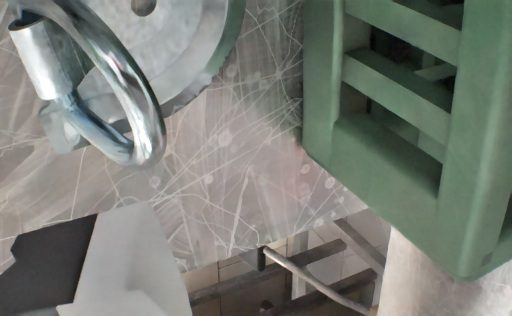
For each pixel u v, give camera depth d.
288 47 0.236
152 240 0.060
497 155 0.164
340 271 1.435
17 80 0.190
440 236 0.191
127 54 0.136
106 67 0.134
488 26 0.150
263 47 0.231
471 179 0.172
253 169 0.256
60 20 0.140
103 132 0.177
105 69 0.135
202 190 0.248
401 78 0.199
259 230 0.274
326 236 1.454
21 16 0.169
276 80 0.241
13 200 0.208
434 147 0.253
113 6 0.189
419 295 0.606
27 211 0.213
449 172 0.180
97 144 0.177
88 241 0.056
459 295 0.547
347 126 0.228
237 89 0.234
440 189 0.186
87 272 0.051
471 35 0.156
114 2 0.188
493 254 0.189
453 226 0.184
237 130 0.243
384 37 0.237
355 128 0.225
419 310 0.612
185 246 0.257
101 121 0.182
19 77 0.190
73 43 0.184
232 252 0.272
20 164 0.204
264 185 0.263
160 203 0.241
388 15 0.190
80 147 0.209
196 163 0.240
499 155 0.164
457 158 0.175
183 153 0.235
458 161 0.175
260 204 0.267
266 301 1.629
